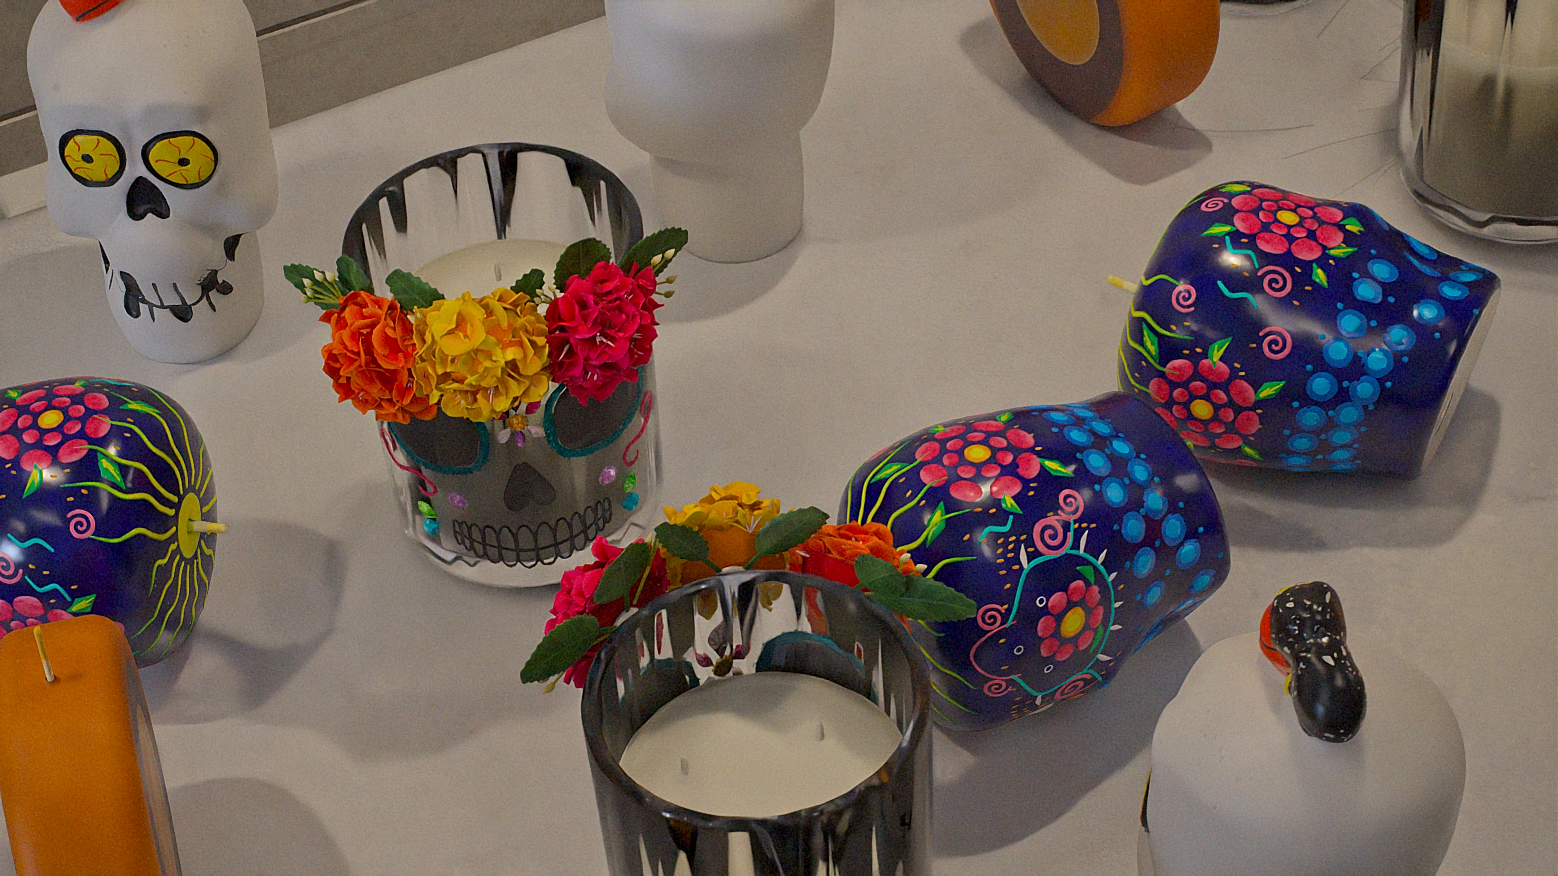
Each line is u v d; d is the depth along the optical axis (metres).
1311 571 1.162
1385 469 1.163
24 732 0.983
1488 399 1.218
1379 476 1.193
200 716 1.142
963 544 1.044
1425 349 1.135
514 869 1.086
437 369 1.068
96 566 1.087
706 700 1.016
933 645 1.058
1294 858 0.917
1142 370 1.156
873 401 1.236
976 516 1.047
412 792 1.112
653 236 1.092
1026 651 1.054
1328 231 1.155
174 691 1.151
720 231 1.285
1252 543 1.173
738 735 1.006
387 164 1.353
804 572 1.007
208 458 1.142
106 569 1.088
